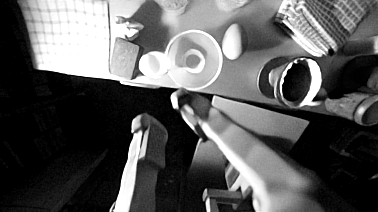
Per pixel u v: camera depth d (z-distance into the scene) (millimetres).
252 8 249
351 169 1206
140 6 249
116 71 276
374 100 224
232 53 244
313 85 237
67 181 979
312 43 240
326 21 197
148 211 56
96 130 1403
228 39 235
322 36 206
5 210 722
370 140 1134
